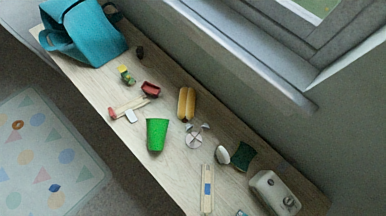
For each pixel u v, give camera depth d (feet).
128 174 3.605
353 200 1.608
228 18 1.440
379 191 1.288
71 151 3.679
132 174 3.611
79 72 2.189
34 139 3.722
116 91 2.121
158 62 2.329
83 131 3.886
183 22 1.616
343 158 1.346
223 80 1.873
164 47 2.421
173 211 3.400
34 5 2.482
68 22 1.942
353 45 1.033
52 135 3.781
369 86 0.876
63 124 3.891
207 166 1.851
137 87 2.161
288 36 1.291
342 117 1.111
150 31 2.401
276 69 1.266
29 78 4.305
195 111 2.088
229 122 2.063
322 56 1.209
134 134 1.931
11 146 3.633
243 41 1.350
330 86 1.030
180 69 2.308
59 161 3.587
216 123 2.047
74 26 1.907
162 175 1.786
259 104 1.684
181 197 1.718
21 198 3.281
